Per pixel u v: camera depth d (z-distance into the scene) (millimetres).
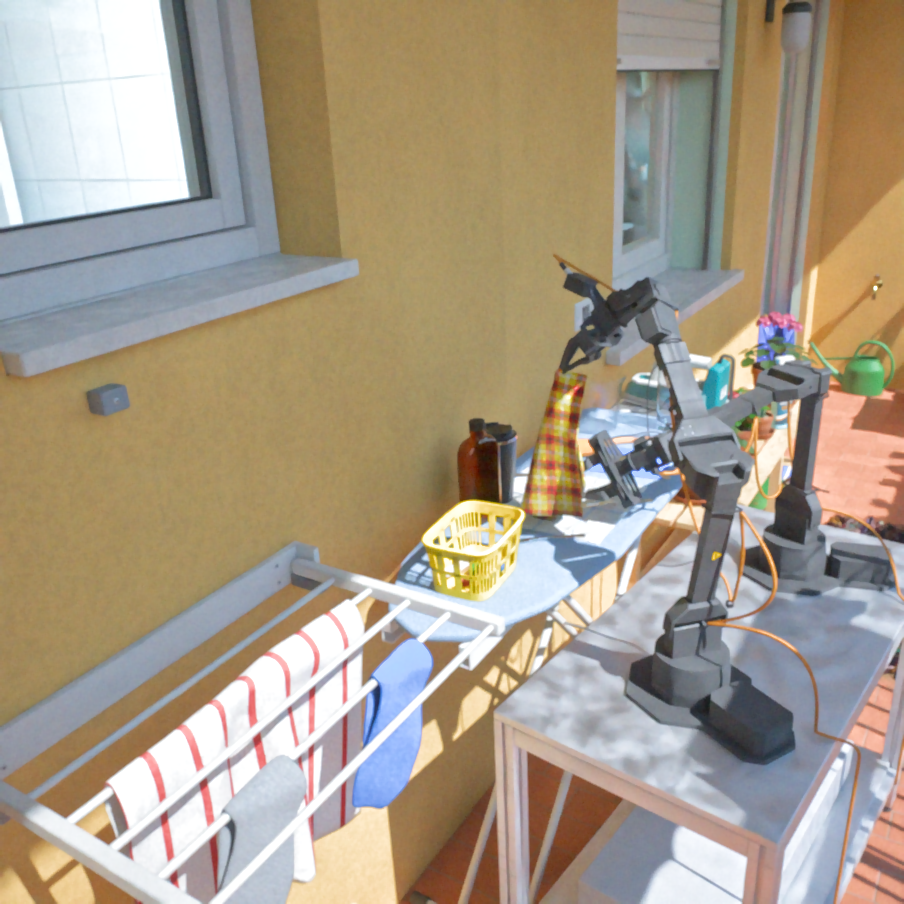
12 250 1103
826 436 4346
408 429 1666
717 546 1335
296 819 903
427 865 2036
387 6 1410
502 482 1767
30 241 1121
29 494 1014
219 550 1292
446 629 1387
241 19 1326
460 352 1782
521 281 1954
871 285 4829
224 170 1373
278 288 1256
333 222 1403
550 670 1561
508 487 1779
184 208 1320
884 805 2104
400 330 1590
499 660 2186
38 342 985
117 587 1144
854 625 1640
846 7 4440
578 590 2572
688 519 2621
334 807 1315
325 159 1368
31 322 1084
